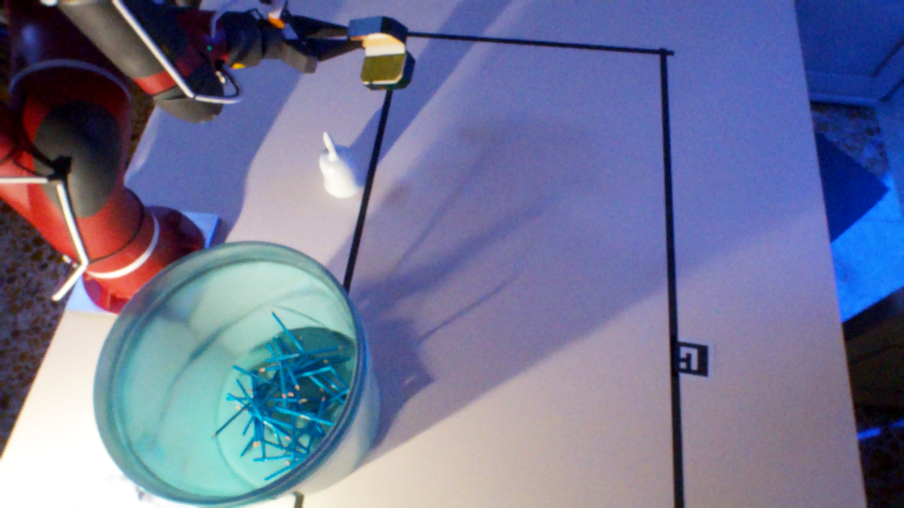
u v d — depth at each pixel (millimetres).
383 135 1137
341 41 971
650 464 865
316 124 1154
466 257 1019
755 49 1194
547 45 1218
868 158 1952
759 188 1056
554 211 1051
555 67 1193
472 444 887
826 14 1736
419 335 963
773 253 1001
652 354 935
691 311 962
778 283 977
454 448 885
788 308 958
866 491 1522
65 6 581
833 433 873
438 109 1158
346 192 1074
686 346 938
